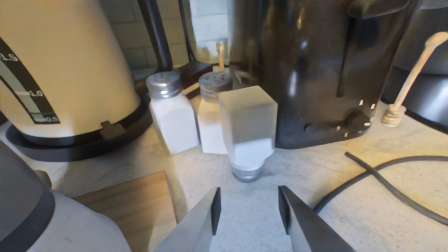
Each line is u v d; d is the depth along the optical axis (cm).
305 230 9.8
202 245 10.3
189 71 43.9
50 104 27.9
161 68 34.3
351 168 27.3
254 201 24.3
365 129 30.3
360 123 27.6
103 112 30.6
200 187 26.2
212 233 13.0
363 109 28.0
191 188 26.2
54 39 25.7
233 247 20.5
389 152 29.1
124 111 32.9
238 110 20.3
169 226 21.4
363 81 25.8
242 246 20.5
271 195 24.8
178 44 55.8
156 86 26.1
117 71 31.3
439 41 27.2
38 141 31.0
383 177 24.6
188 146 31.5
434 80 42.5
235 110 20.4
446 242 20.7
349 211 22.8
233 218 22.8
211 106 26.8
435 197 23.9
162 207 23.2
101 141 30.8
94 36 28.2
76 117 29.2
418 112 35.0
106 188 25.7
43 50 25.6
